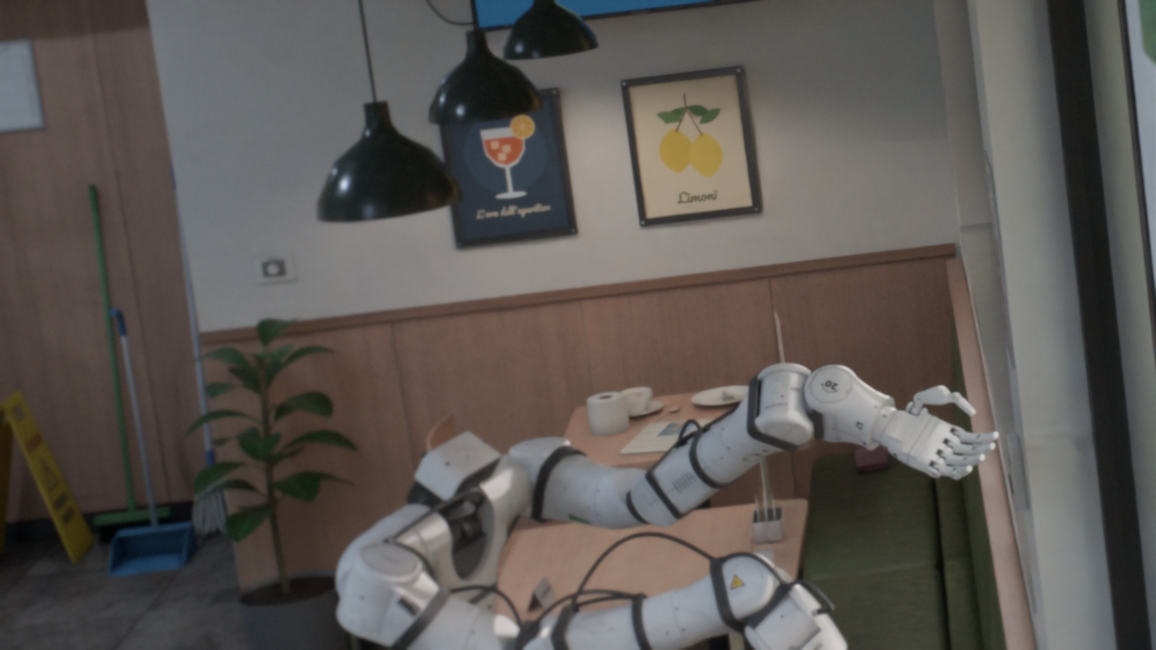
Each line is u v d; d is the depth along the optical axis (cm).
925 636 614.5
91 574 909.0
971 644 605.9
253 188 776.0
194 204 775.9
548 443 401.7
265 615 752.4
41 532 960.2
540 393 788.6
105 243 944.9
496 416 789.0
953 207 786.9
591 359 787.8
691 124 778.5
